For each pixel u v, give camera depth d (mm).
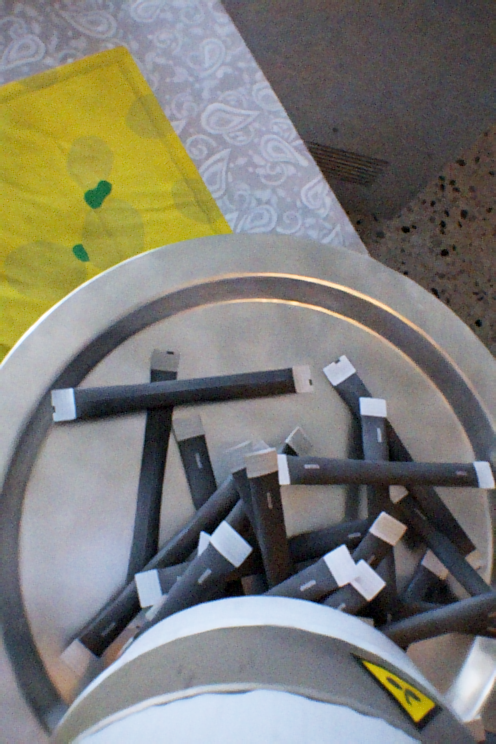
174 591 211
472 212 1373
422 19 791
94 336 266
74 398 258
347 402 296
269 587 251
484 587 273
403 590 287
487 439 301
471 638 290
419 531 281
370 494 274
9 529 251
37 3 408
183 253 282
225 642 96
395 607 258
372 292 297
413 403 306
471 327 1318
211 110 420
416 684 98
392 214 1276
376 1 774
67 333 264
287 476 253
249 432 286
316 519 285
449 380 304
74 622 255
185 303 286
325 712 78
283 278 290
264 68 915
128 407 263
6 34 400
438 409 308
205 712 77
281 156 423
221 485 267
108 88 407
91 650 245
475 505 303
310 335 301
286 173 422
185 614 147
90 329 266
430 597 283
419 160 1086
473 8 764
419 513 285
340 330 305
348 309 303
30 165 386
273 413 290
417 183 1155
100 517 265
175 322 288
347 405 298
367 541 250
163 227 397
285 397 292
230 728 73
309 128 1043
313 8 798
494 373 304
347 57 871
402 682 95
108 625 247
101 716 86
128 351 281
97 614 258
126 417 275
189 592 206
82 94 402
